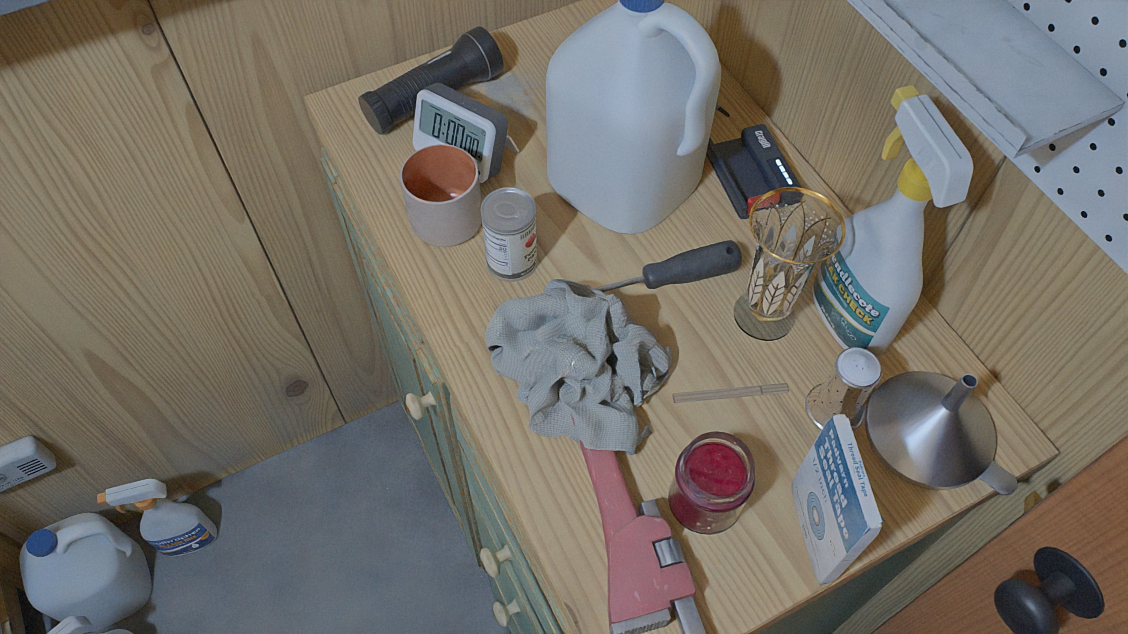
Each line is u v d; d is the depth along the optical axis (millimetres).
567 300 837
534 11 1220
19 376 1291
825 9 908
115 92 1016
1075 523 699
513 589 1077
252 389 1591
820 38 934
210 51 1033
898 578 1251
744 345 908
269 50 1069
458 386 881
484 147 970
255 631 1627
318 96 1084
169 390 1481
